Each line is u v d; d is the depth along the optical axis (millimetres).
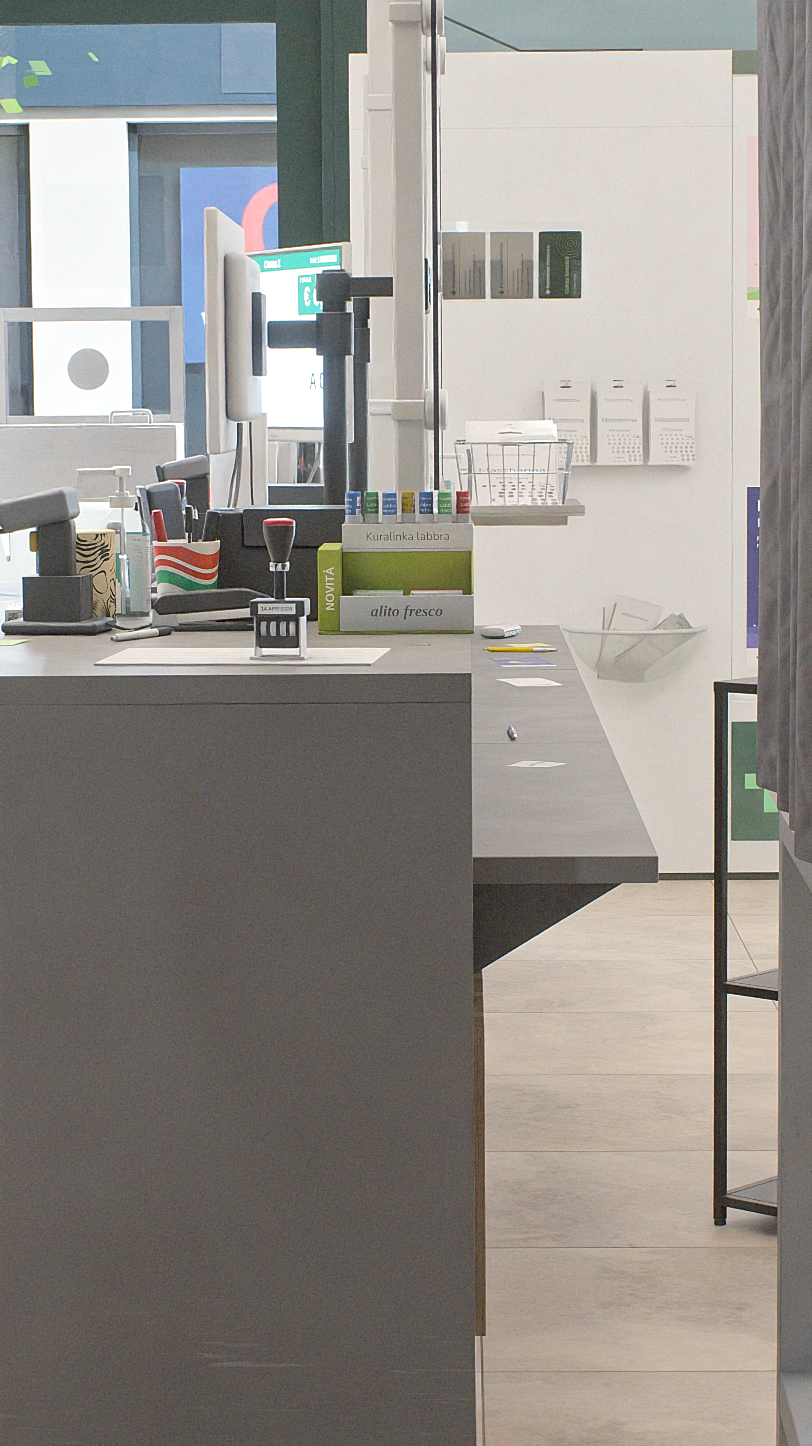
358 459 5649
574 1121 5501
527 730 4846
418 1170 3415
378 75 5279
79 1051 3409
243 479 4928
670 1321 4308
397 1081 3406
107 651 3686
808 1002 3300
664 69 8020
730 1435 3832
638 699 8173
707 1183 5060
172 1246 3427
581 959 7080
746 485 8116
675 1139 5362
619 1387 4022
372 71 5278
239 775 3377
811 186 2578
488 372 8100
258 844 3384
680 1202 4943
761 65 3238
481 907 3645
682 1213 4876
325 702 3369
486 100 8035
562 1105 5626
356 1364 3436
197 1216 3423
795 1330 3333
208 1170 3418
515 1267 4582
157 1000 3402
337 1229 3422
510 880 3526
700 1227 4793
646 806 8198
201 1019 3403
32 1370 3443
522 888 3642
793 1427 3164
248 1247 3426
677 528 8129
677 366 8090
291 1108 3410
